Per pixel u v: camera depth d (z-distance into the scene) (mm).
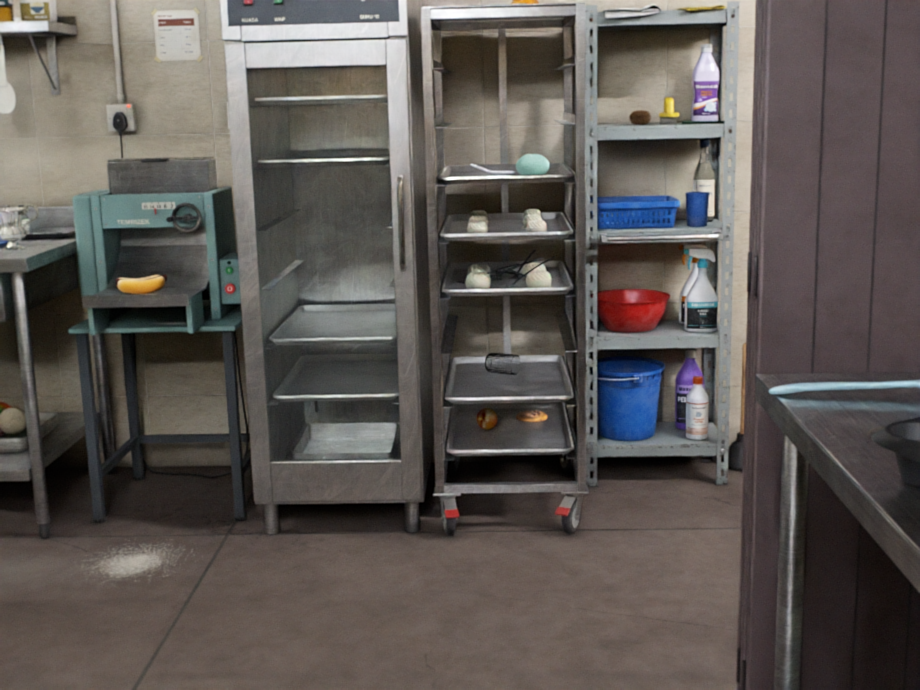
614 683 2512
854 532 2032
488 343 3960
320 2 3052
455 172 3696
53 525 3540
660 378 3778
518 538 3344
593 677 2540
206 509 3646
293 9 3058
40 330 3994
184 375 4013
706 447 3730
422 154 3583
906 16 1848
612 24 3463
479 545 3300
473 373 3711
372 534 3403
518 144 3815
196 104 3817
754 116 1964
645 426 3771
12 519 3600
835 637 2075
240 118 3123
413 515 3400
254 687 2533
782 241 1929
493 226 3575
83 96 3822
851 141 1892
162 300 3253
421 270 3441
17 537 3453
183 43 3776
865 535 2033
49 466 4097
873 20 1851
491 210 3863
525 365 3802
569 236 3292
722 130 3519
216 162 3857
